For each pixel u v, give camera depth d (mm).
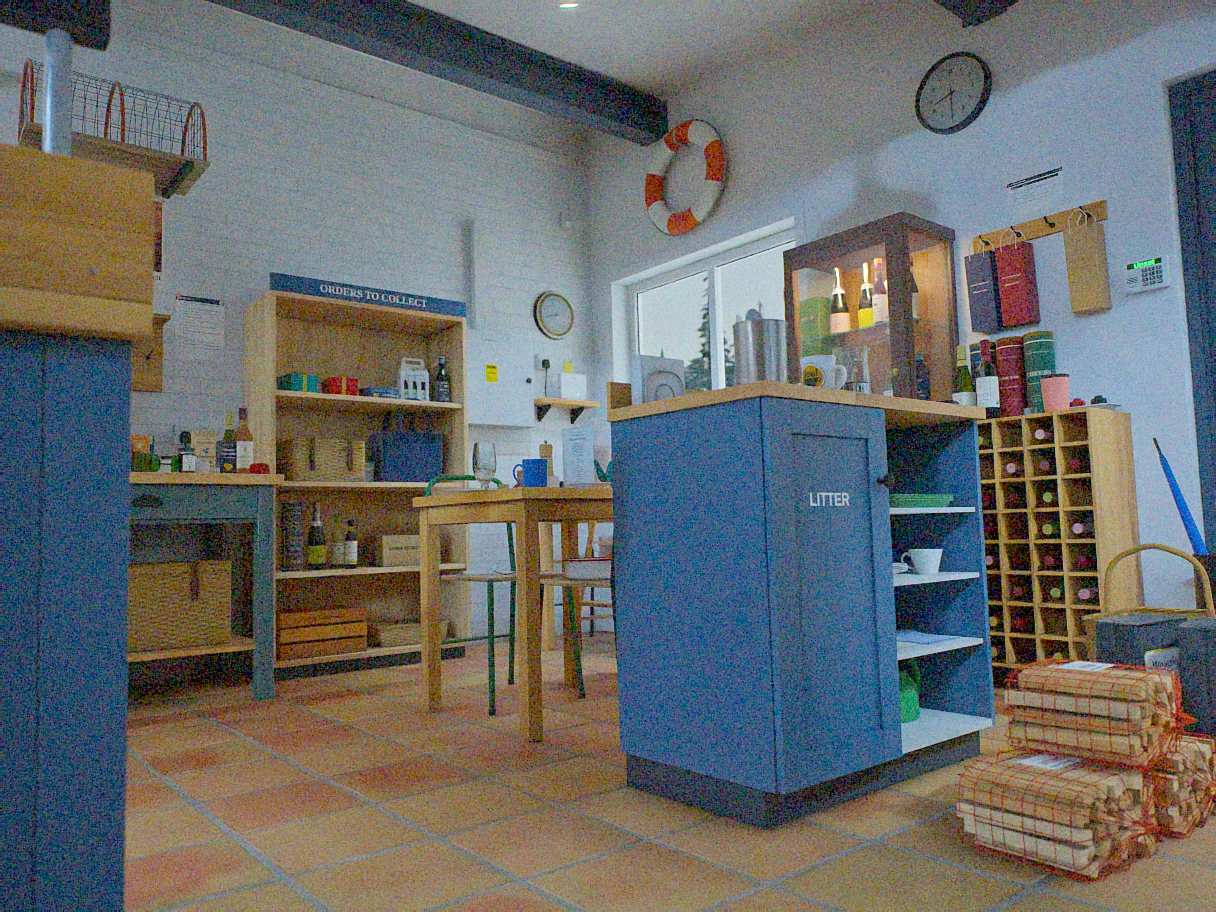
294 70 4459
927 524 2435
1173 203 3063
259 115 4330
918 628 2448
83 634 1051
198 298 4083
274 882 1584
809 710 1816
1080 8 3298
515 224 5235
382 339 4623
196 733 2828
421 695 3322
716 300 4915
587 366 5493
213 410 4089
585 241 5561
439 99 4976
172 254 4030
